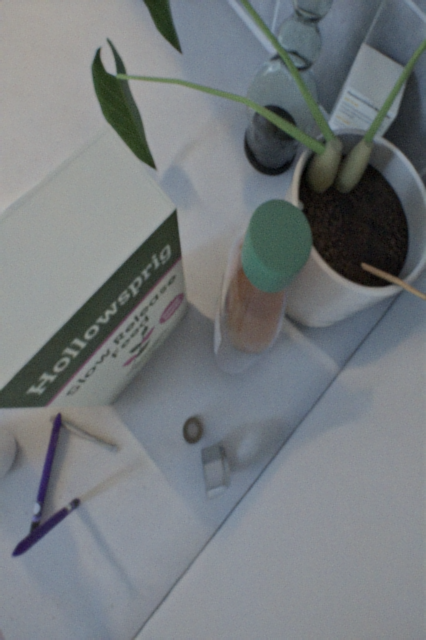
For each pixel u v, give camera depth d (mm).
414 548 113
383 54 326
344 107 305
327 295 248
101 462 291
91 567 270
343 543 144
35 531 208
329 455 219
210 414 313
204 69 427
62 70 400
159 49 427
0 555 265
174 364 322
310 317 302
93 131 382
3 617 255
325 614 123
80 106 389
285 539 186
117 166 157
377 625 103
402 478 144
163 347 325
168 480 294
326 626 119
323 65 392
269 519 222
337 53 368
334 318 289
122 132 319
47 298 136
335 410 272
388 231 264
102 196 152
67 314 135
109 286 147
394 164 266
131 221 150
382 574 116
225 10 460
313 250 226
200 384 319
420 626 92
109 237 147
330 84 397
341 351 345
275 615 146
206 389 319
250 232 139
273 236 140
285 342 341
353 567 129
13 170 357
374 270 242
